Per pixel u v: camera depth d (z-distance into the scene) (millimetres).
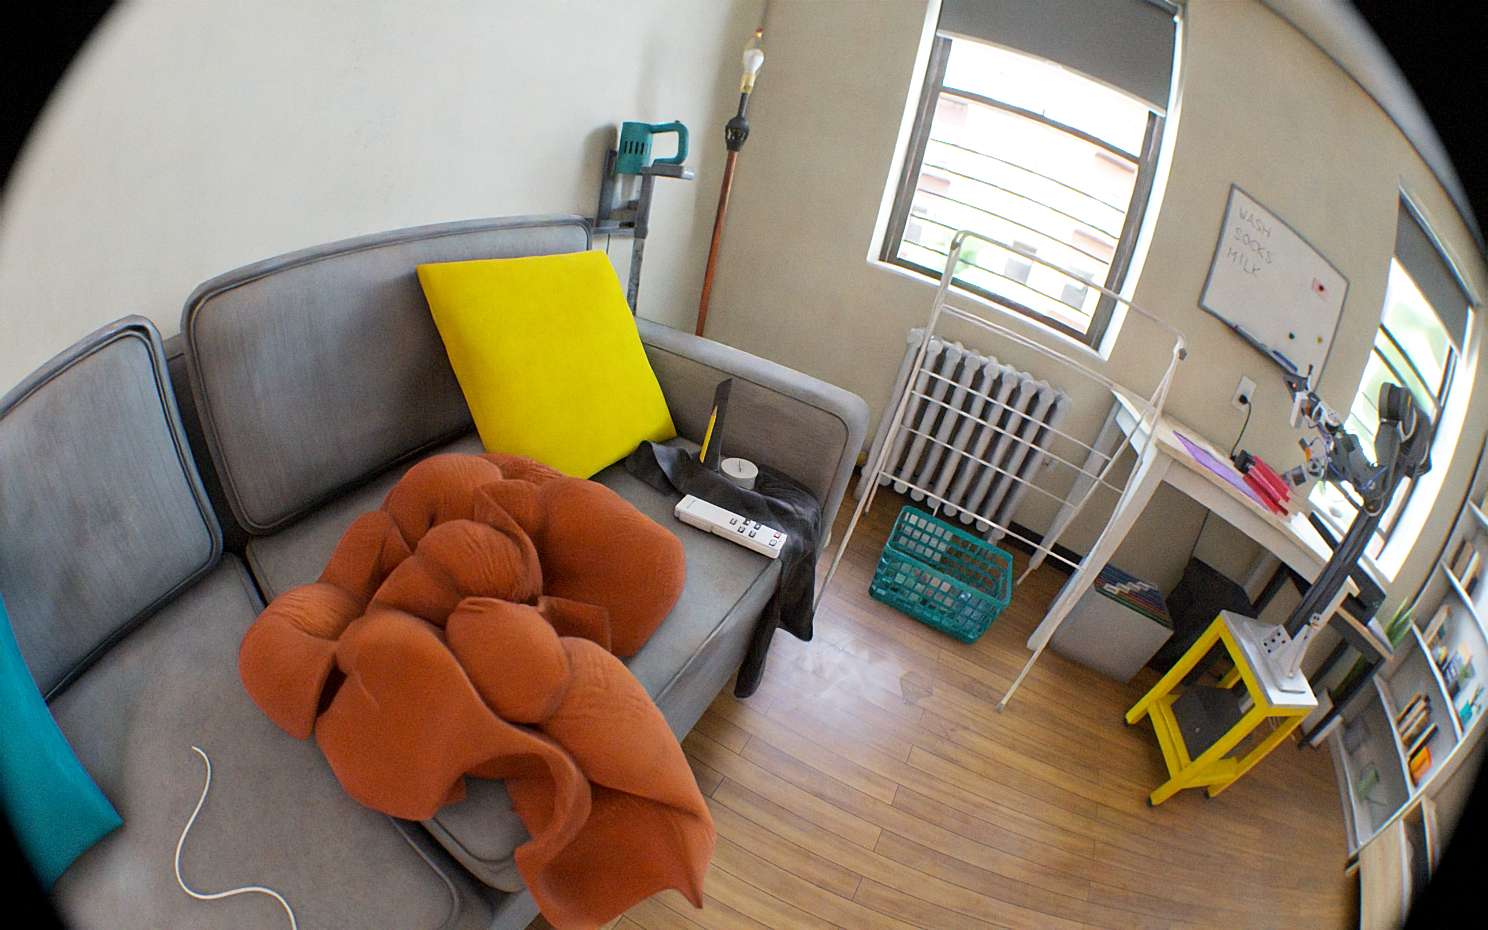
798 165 1489
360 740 288
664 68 1060
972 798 870
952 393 1610
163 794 192
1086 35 815
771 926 625
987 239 893
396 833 321
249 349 391
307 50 336
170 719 256
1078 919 598
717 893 666
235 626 405
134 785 167
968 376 1390
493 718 308
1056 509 1574
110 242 198
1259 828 660
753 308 1840
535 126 865
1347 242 486
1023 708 1092
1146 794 852
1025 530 1668
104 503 228
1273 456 1001
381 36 435
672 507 801
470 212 860
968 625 1276
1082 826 796
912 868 733
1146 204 1068
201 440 426
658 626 593
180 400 373
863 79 1223
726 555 738
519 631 364
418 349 641
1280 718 1043
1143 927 535
